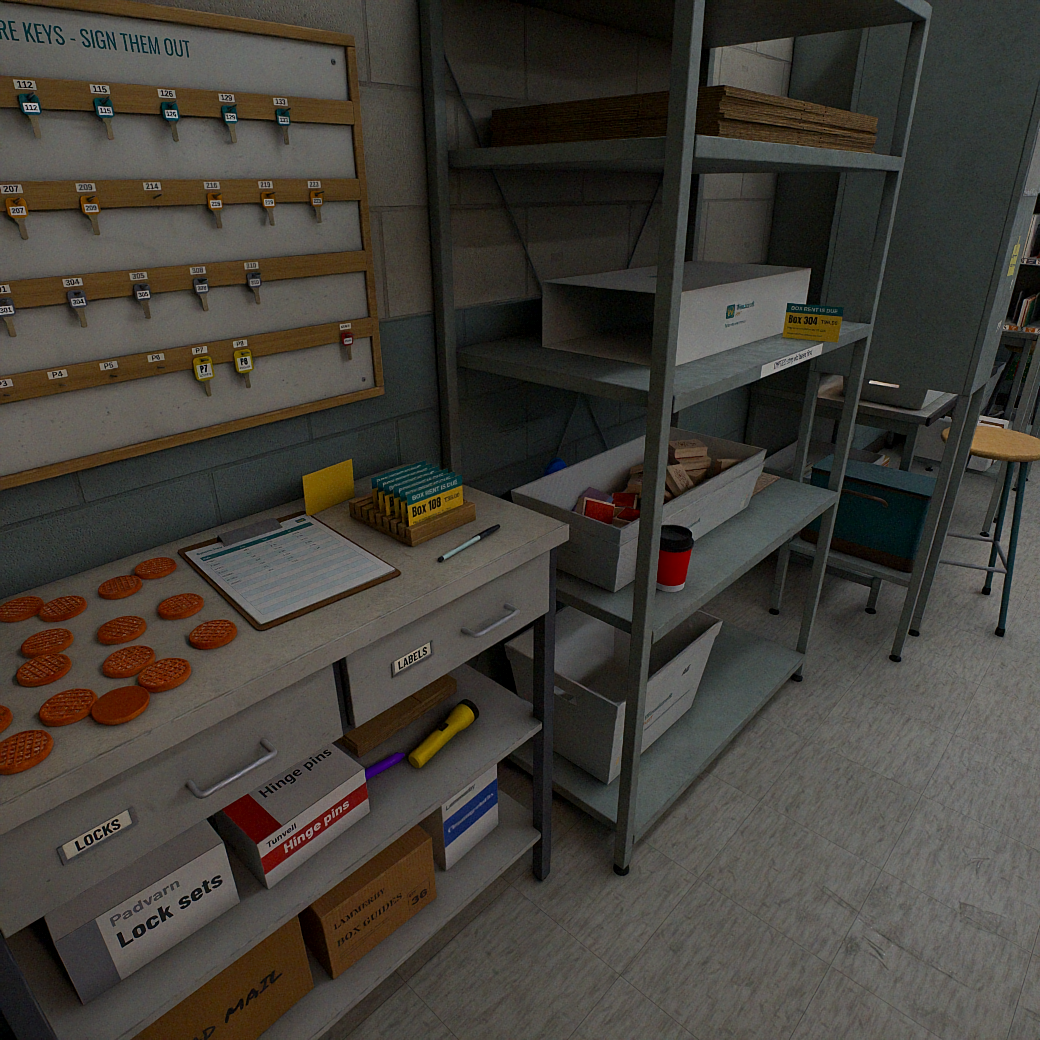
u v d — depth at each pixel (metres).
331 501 1.286
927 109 1.785
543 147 1.166
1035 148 1.687
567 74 1.521
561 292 1.503
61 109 0.877
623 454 1.841
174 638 0.914
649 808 1.642
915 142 1.827
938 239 1.862
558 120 1.263
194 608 0.966
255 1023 1.129
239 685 0.827
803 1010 1.326
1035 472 3.858
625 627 1.387
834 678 2.244
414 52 1.241
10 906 0.700
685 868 1.618
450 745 1.335
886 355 2.044
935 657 2.337
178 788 0.807
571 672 1.974
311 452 1.327
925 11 1.455
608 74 1.613
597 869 1.619
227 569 1.071
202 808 0.840
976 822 1.719
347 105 1.153
